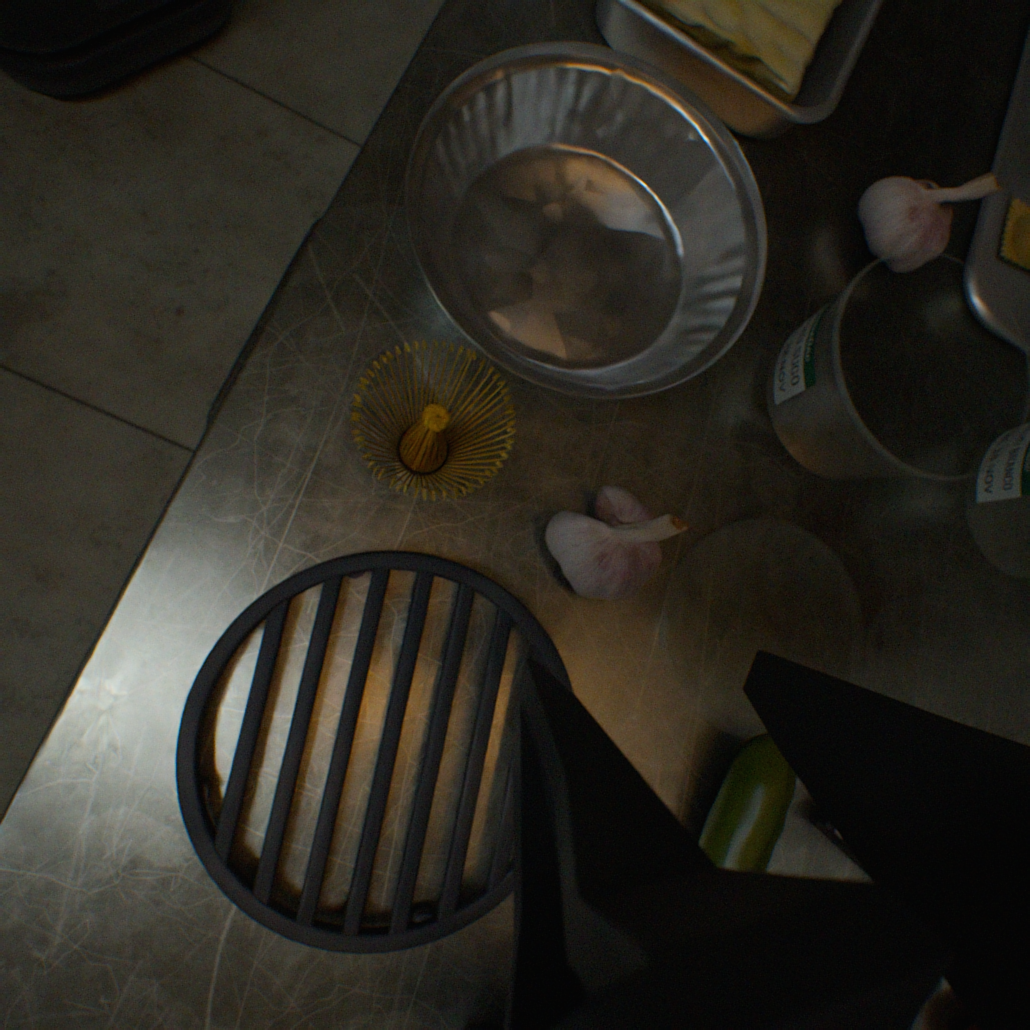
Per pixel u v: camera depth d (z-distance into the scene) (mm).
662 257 377
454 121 320
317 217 1218
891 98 433
